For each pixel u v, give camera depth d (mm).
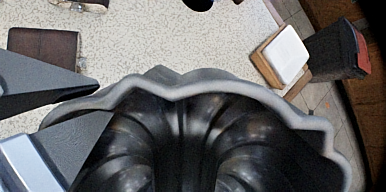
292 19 1540
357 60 1050
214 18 362
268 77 374
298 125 86
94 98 90
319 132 93
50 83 80
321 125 85
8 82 61
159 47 320
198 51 345
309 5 1481
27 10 252
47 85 78
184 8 341
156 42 319
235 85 78
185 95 83
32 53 234
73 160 71
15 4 245
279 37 352
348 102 1686
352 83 1484
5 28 240
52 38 241
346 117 1731
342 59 1114
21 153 51
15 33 223
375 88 1309
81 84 101
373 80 1294
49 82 80
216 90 80
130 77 80
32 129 248
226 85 79
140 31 310
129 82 81
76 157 73
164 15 327
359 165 1797
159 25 323
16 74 66
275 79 356
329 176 125
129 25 305
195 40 344
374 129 1485
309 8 1561
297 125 86
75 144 76
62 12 270
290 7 1548
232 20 377
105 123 102
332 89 1668
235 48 374
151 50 315
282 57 384
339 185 114
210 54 353
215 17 363
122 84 82
